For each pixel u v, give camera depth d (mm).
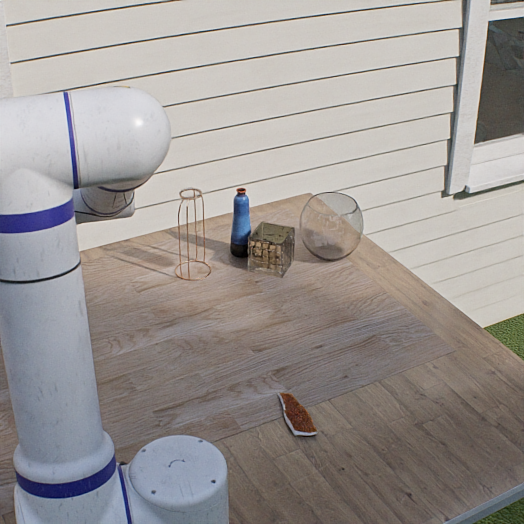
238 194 2387
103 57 2344
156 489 1326
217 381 2012
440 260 3362
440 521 1648
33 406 1236
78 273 1224
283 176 2821
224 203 2759
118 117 1139
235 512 1672
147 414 1912
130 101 1152
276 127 2716
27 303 1180
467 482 1736
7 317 1198
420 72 2876
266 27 2533
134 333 2166
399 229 3177
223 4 2433
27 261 1161
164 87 2471
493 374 2033
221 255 2483
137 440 1841
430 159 3079
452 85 2972
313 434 1852
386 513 1669
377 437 1854
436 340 2146
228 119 2617
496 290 3612
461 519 1672
